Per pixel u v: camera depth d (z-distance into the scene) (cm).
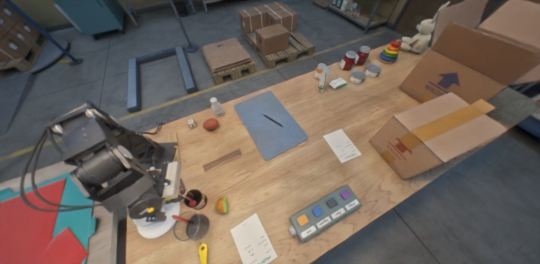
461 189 142.6
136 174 34.2
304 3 383.0
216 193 65.7
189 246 56.1
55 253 55.2
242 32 300.6
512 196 138.2
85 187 29.9
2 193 67.4
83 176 29.9
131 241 57.4
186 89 216.3
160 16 367.8
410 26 274.6
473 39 60.9
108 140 34.7
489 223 127.9
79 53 289.9
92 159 31.3
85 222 60.7
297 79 103.2
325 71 85.6
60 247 56.1
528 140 166.9
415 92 88.8
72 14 274.5
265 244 55.6
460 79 71.3
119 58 276.7
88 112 37.9
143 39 311.0
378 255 119.1
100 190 32.7
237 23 336.0
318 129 81.4
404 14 275.8
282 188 65.9
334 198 58.4
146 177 35.3
